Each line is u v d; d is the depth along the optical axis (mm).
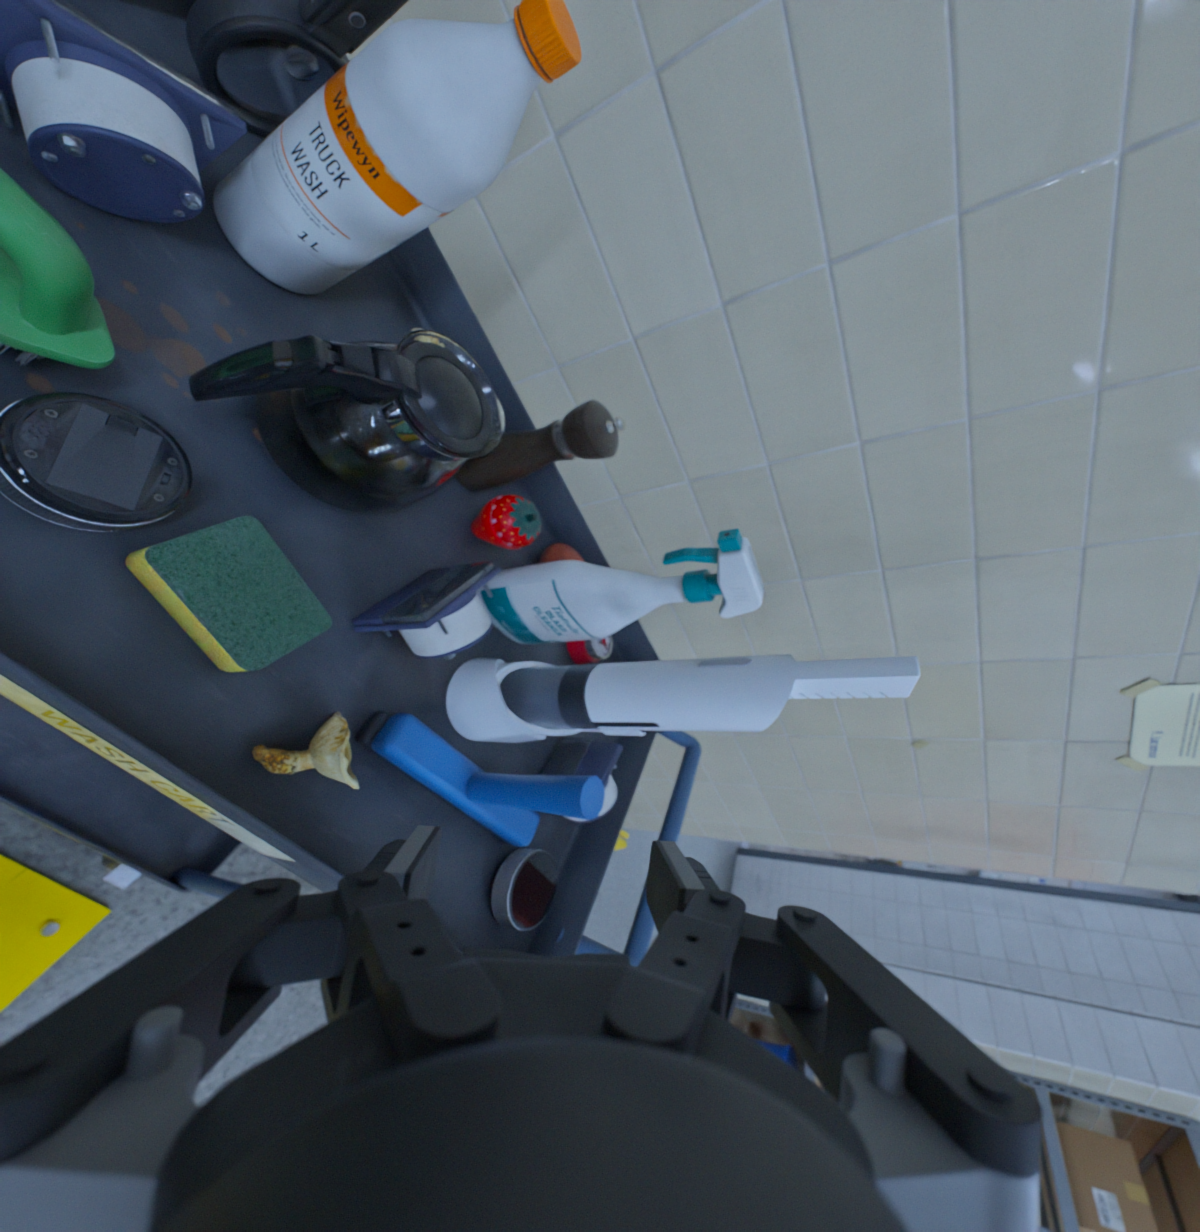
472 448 369
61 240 225
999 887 2731
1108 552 650
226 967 91
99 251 302
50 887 771
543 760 591
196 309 342
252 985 104
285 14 322
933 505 675
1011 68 419
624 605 477
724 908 123
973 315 532
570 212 576
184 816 814
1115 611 699
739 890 3195
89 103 253
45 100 250
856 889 2970
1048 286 501
